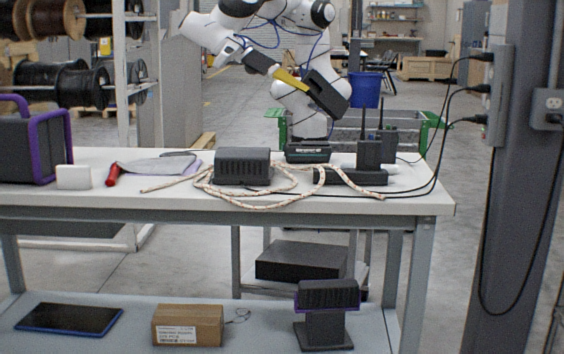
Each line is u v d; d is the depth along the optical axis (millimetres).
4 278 2743
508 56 1421
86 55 11800
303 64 2116
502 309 1614
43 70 3203
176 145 5013
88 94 2895
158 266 2934
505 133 1487
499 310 1616
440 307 2531
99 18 3067
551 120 1356
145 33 15185
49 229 1565
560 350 2162
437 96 9511
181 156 1744
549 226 1525
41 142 1476
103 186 1490
